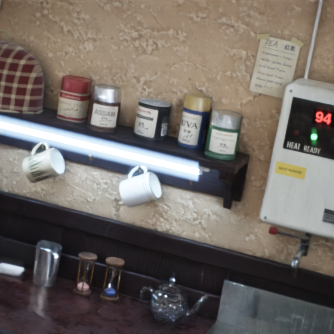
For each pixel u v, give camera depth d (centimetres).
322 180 228.4
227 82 248.0
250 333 253.4
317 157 227.7
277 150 230.4
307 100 225.5
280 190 232.0
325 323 248.8
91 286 266.9
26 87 249.6
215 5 245.1
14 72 248.2
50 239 271.4
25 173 259.7
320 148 226.8
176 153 237.7
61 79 261.9
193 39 248.6
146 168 252.7
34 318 239.6
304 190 230.2
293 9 239.4
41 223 271.3
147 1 250.3
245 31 244.1
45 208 268.6
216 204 255.2
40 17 260.3
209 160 235.5
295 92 226.3
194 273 260.1
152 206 260.9
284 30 241.0
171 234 260.0
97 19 255.4
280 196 232.3
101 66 257.6
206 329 251.1
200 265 259.2
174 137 254.5
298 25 239.7
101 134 243.1
